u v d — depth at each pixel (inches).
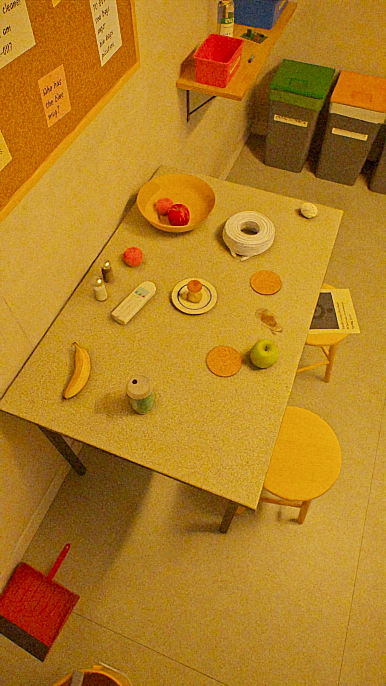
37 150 38.60
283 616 60.03
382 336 84.81
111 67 45.53
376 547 64.82
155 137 62.56
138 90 53.50
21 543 61.57
